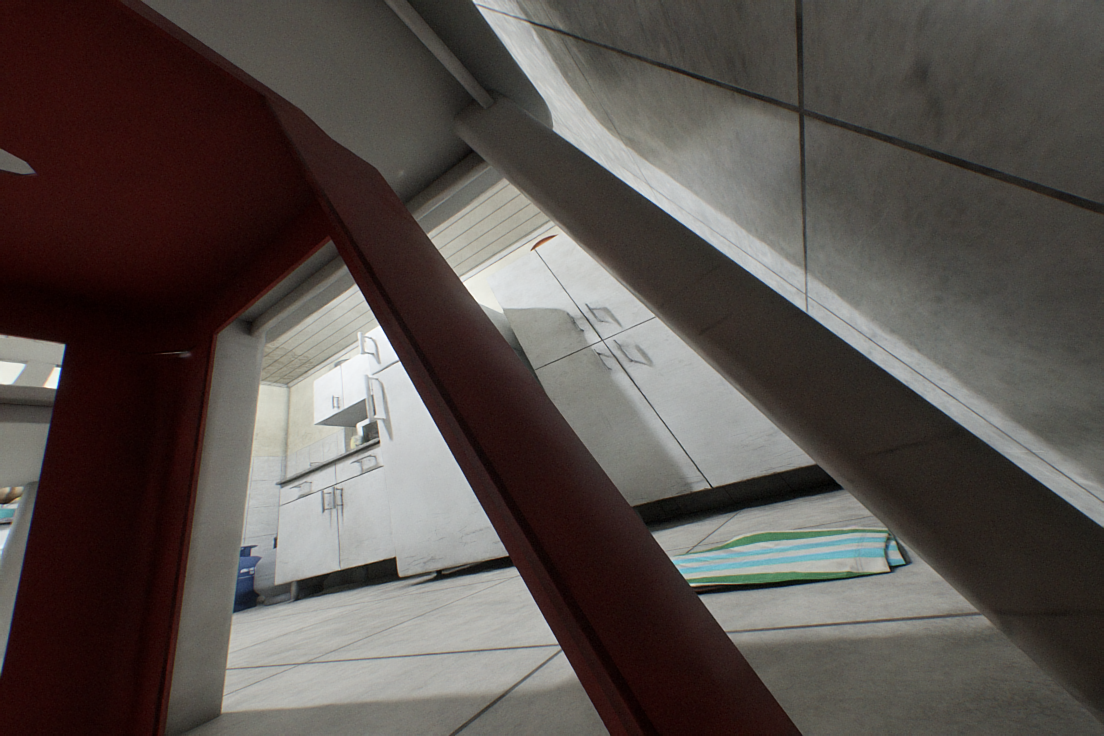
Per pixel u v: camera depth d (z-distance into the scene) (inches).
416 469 50.42
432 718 8.79
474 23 12.30
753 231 11.11
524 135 11.80
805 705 6.11
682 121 9.04
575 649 3.41
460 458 4.75
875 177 5.37
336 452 110.08
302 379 141.21
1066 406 5.99
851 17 3.85
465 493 44.26
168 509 9.11
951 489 4.58
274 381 139.85
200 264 10.65
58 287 10.32
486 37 12.72
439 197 16.62
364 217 4.53
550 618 3.60
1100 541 3.95
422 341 3.00
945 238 5.22
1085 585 3.87
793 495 43.10
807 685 6.63
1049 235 4.00
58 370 98.78
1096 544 3.94
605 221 8.89
